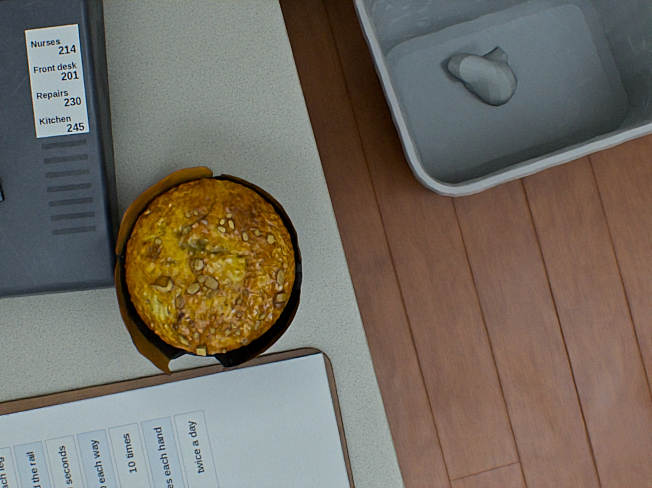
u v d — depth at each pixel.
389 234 1.456
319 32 1.471
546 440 1.441
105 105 0.695
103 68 0.699
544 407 1.444
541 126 1.459
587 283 1.452
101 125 0.677
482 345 1.448
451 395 1.445
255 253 0.657
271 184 0.716
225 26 0.722
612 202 1.458
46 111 0.671
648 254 1.454
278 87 0.720
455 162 1.457
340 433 0.705
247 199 0.662
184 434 0.704
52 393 0.710
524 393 1.445
